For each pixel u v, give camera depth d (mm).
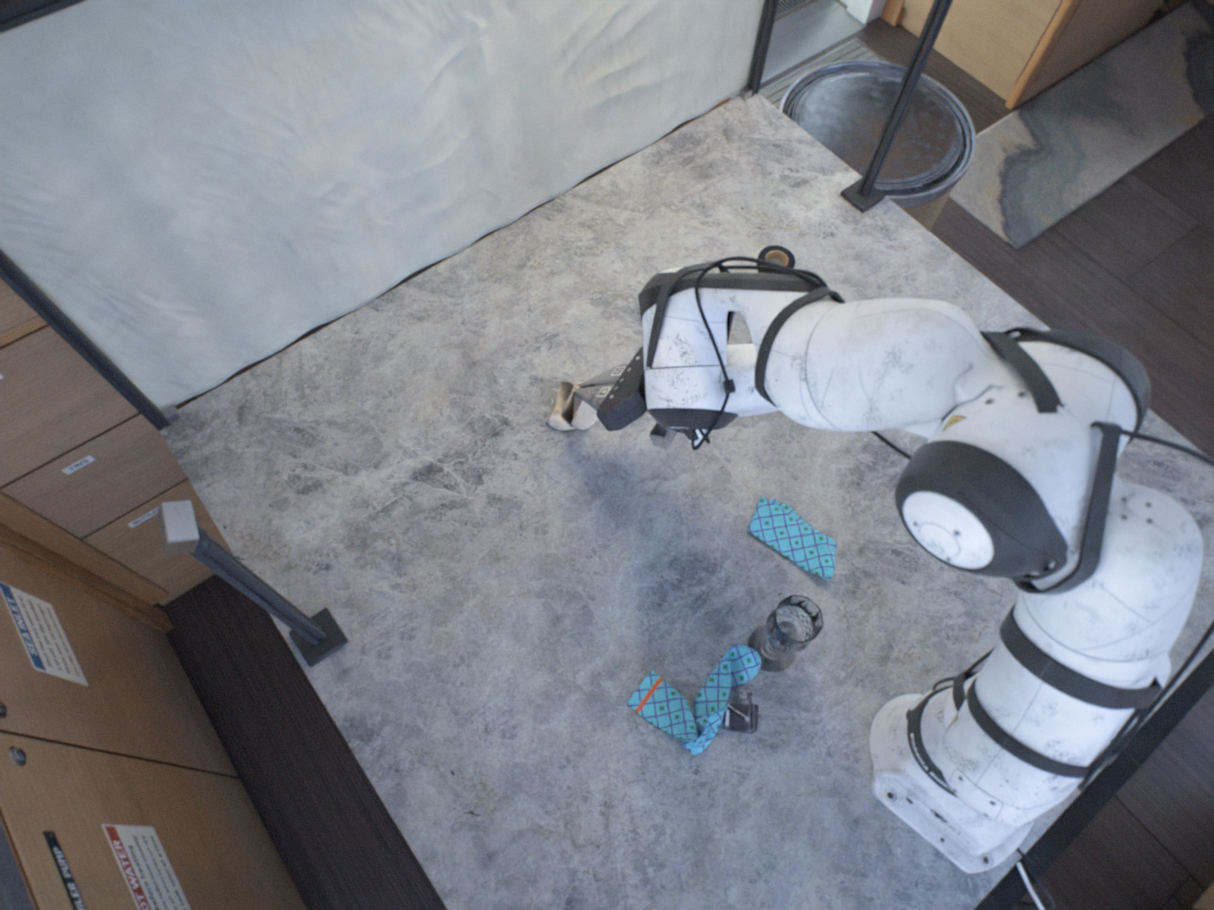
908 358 573
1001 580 1166
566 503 1209
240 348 1272
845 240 1454
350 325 1349
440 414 1274
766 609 1140
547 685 1086
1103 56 2791
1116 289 2331
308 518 1190
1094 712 640
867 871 991
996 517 514
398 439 1253
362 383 1298
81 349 1052
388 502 1204
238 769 1700
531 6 1136
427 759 1041
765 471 1239
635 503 1211
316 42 977
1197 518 1216
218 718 1746
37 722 1050
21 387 1152
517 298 1381
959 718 739
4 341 1083
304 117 1039
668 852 997
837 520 1204
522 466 1235
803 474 1238
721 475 1235
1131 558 534
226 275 1145
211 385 1283
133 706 1358
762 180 1518
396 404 1281
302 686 1780
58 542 1438
